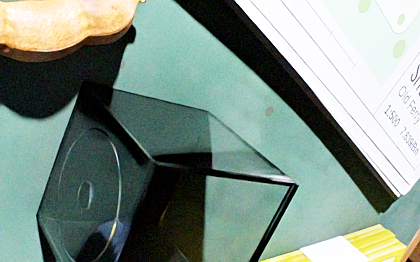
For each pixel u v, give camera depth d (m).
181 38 0.246
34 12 0.183
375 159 0.369
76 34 0.194
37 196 0.244
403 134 0.377
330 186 0.378
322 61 0.290
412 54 0.336
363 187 0.406
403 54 0.331
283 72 0.294
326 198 0.383
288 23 0.261
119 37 0.207
